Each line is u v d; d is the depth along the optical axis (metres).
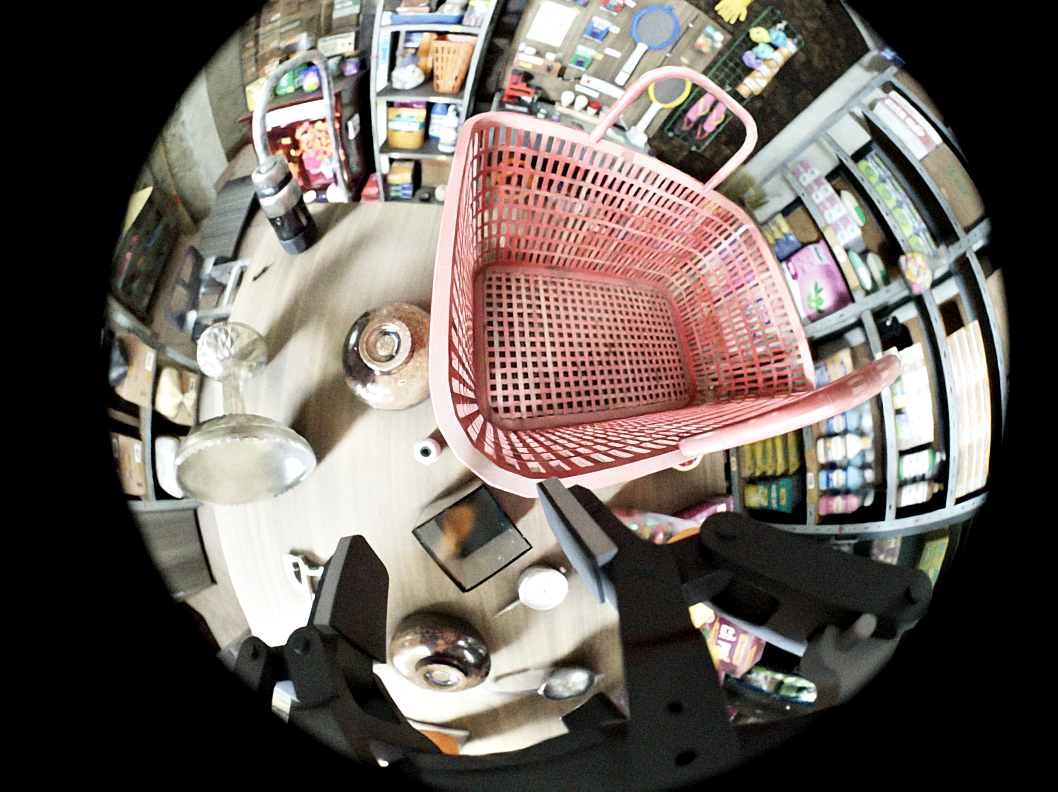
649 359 0.414
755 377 0.329
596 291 0.416
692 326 0.437
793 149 0.902
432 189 1.274
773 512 1.011
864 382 0.057
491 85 0.875
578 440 0.212
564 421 0.330
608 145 0.224
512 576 0.247
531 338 0.349
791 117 0.799
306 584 0.140
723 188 1.325
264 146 0.209
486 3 0.351
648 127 1.122
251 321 0.209
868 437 0.520
